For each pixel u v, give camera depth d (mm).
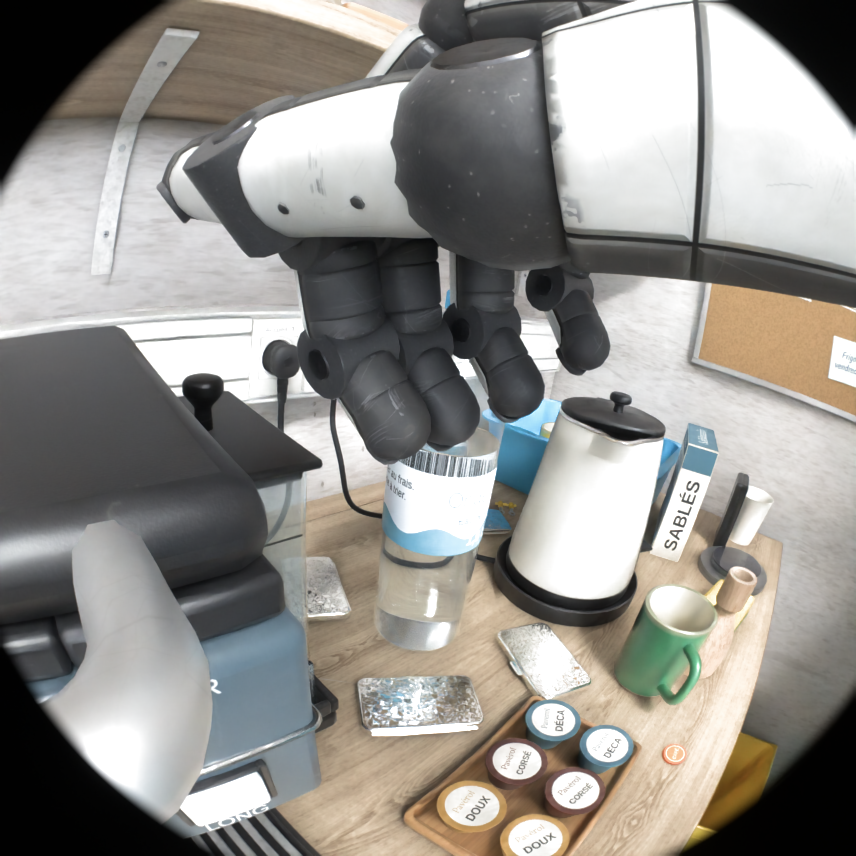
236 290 459
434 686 338
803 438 659
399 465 344
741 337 724
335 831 189
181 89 247
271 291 492
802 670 627
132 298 370
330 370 115
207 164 58
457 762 269
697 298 784
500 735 286
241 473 63
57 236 280
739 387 748
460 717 307
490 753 252
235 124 63
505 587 488
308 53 216
